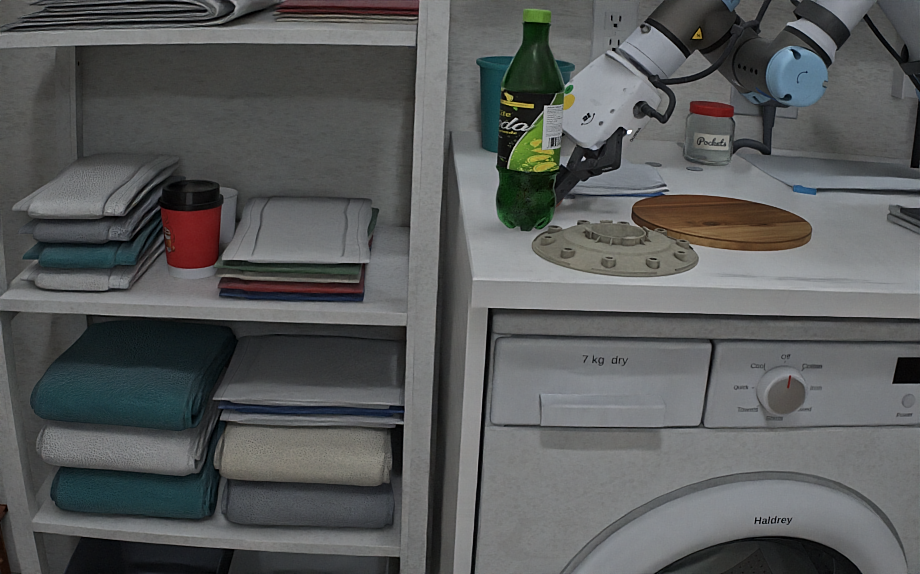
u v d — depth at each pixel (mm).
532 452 1045
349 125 1593
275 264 1281
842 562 1076
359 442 1384
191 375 1392
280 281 1294
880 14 1546
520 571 1094
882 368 1023
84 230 1253
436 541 1583
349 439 1388
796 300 923
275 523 1390
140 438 1363
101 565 1635
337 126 1593
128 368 1390
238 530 1396
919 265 1011
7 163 1593
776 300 923
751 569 1550
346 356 1540
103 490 1374
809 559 1439
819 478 1075
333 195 1629
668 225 1068
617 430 1041
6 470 1334
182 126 1585
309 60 1557
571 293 915
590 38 1557
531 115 1007
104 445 1354
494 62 1483
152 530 1376
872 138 1616
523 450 1044
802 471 1065
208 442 1473
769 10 1544
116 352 1440
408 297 1263
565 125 1109
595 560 1062
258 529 1403
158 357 1429
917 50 1117
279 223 1404
